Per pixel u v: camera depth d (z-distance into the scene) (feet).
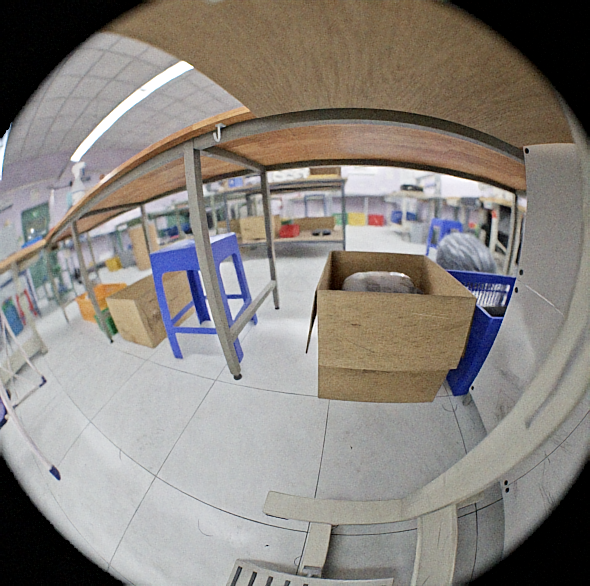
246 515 0.864
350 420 1.626
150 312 2.647
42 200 5.155
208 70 0.379
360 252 2.419
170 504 0.816
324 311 1.414
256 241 6.735
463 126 0.731
